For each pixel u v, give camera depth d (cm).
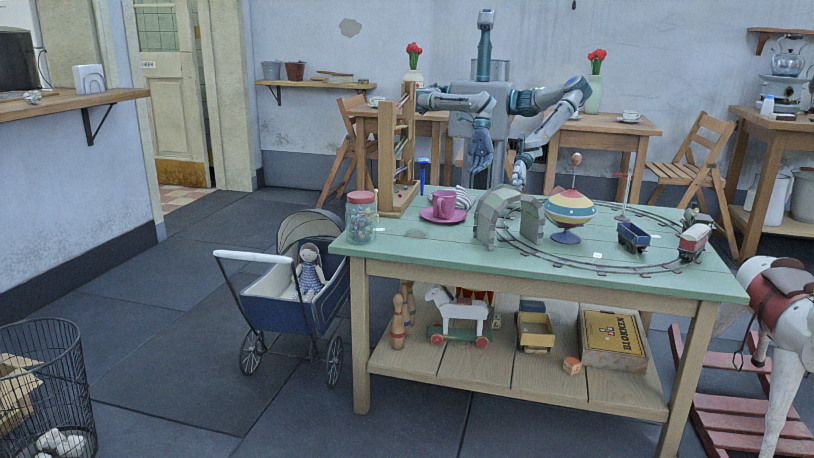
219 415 168.0
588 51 323.3
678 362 184.4
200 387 181.0
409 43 349.5
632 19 310.7
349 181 396.5
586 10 315.5
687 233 135.8
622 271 131.4
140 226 284.5
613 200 351.4
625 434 163.3
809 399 178.8
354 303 155.4
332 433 162.0
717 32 301.2
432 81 354.6
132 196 277.7
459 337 171.3
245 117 377.6
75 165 239.2
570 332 180.5
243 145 386.0
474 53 341.3
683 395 138.8
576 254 144.3
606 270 132.0
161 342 206.4
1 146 202.4
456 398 179.1
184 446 154.7
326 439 159.5
